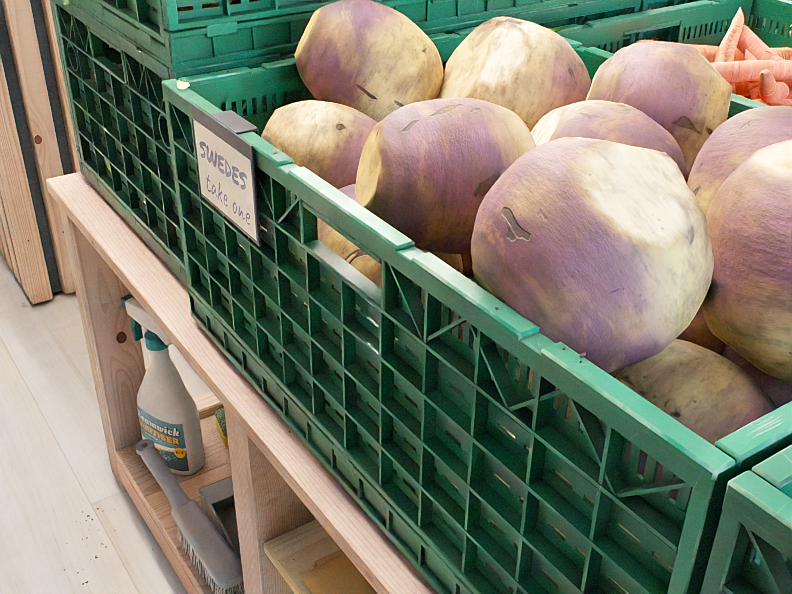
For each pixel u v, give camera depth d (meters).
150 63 0.862
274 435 0.771
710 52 0.981
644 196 0.457
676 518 0.413
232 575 1.110
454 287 0.493
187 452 1.322
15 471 1.461
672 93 0.693
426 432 0.575
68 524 1.363
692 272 0.459
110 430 1.375
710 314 0.501
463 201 0.575
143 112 0.959
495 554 0.545
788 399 0.524
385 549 0.663
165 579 1.275
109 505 1.398
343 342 0.634
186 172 0.833
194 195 0.805
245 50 0.848
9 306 1.890
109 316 1.287
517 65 0.755
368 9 0.785
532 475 0.487
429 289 0.514
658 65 0.705
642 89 0.701
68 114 1.746
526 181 0.469
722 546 0.378
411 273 0.526
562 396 0.458
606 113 0.632
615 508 0.448
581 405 0.439
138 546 1.327
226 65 0.840
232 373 0.847
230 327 0.825
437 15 0.954
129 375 1.349
